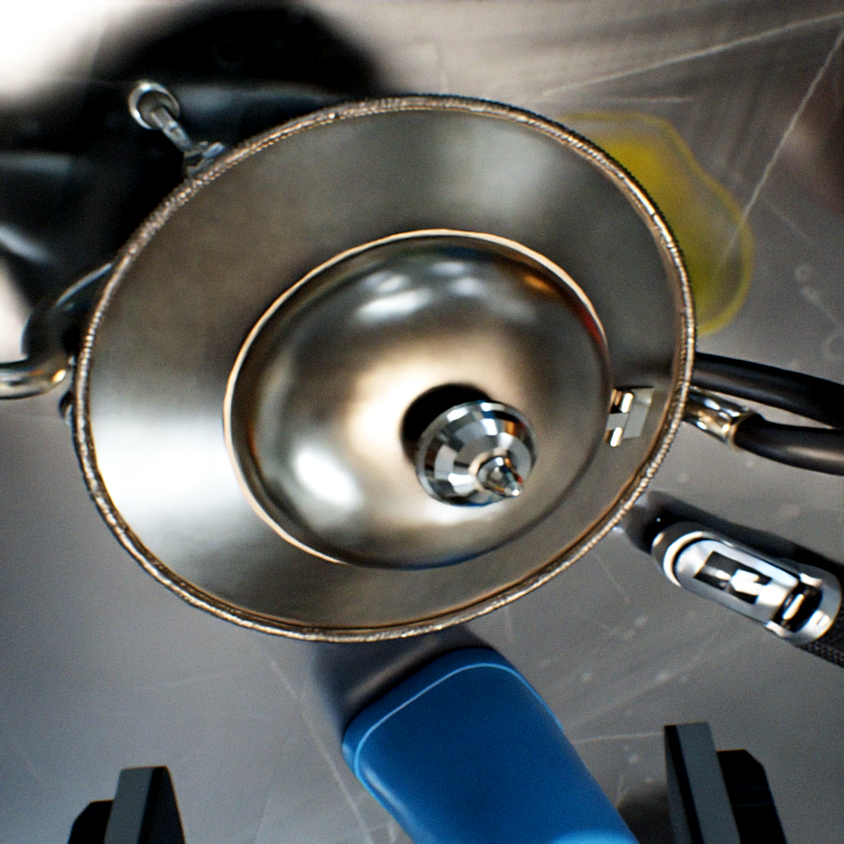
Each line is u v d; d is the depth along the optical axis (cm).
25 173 48.6
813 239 57.9
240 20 48.9
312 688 58.5
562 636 61.0
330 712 59.1
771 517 61.9
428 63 51.2
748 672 64.5
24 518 52.7
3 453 51.7
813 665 65.4
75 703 55.8
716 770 27.9
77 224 49.7
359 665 58.7
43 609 54.1
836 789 68.3
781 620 60.5
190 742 57.8
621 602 61.3
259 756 58.9
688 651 63.1
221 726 57.9
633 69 53.4
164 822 29.0
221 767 58.6
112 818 28.3
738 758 28.8
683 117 54.6
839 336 59.8
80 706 55.9
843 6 54.9
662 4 52.9
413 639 59.0
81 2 47.3
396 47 50.7
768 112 55.5
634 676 62.8
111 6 47.6
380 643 58.7
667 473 59.7
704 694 64.2
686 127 54.8
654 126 54.4
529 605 60.0
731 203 56.3
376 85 50.9
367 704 59.5
